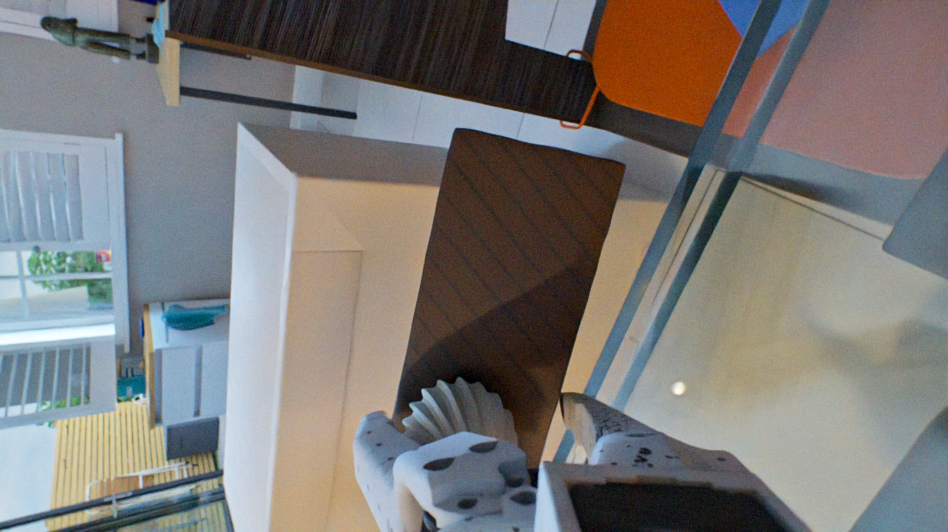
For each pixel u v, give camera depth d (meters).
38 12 2.058
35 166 2.297
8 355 2.627
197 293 2.988
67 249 2.531
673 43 0.489
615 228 0.920
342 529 0.847
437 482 0.087
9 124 2.180
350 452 0.789
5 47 2.057
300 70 2.667
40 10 2.062
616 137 1.156
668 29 0.493
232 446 0.982
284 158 0.652
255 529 0.829
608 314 1.026
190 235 2.803
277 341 0.669
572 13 1.253
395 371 0.774
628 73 0.533
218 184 2.746
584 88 0.592
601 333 1.039
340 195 0.609
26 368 2.703
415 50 0.507
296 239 0.600
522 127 1.421
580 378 1.062
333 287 0.652
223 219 2.853
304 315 0.645
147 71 2.338
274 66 2.602
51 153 2.307
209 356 2.741
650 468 0.069
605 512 0.058
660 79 0.502
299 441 0.719
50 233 2.474
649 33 0.510
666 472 0.068
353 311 0.683
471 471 0.090
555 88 0.576
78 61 2.195
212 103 2.539
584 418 0.152
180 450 6.091
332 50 0.475
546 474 0.066
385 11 0.490
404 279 0.716
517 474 0.094
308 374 0.683
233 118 2.623
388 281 0.703
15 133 2.206
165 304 2.875
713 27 0.456
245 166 0.796
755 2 0.419
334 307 0.665
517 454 0.095
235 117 2.626
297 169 0.611
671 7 0.489
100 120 2.338
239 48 0.443
